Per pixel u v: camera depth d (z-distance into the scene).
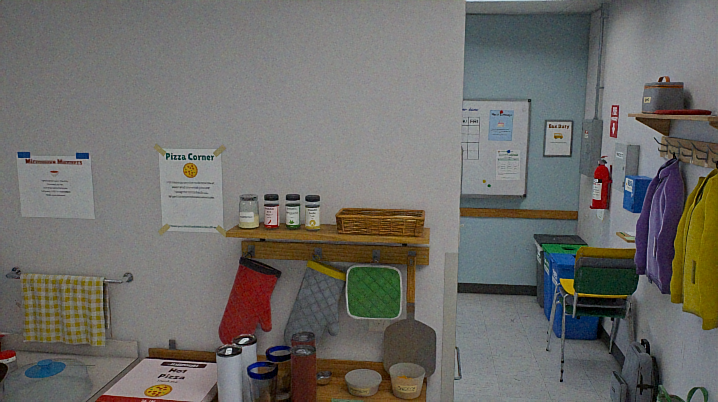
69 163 1.964
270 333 1.974
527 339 4.486
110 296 2.027
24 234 2.030
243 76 1.844
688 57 3.059
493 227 5.475
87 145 1.947
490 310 5.123
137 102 1.901
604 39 4.633
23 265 2.051
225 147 1.889
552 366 4.018
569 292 3.799
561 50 5.148
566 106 5.219
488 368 3.986
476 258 5.542
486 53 5.231
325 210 1.881
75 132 1.945
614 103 4.336
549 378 3.840
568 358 4.147
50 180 1.983
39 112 1.950
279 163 1.875
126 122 1.917
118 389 1.757
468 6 4.767
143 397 1.709
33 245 2.033
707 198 2.580
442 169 1.814
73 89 1.922
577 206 5.348
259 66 1.833
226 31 1.828
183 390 1.755
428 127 1.798
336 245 1.879
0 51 1.932
